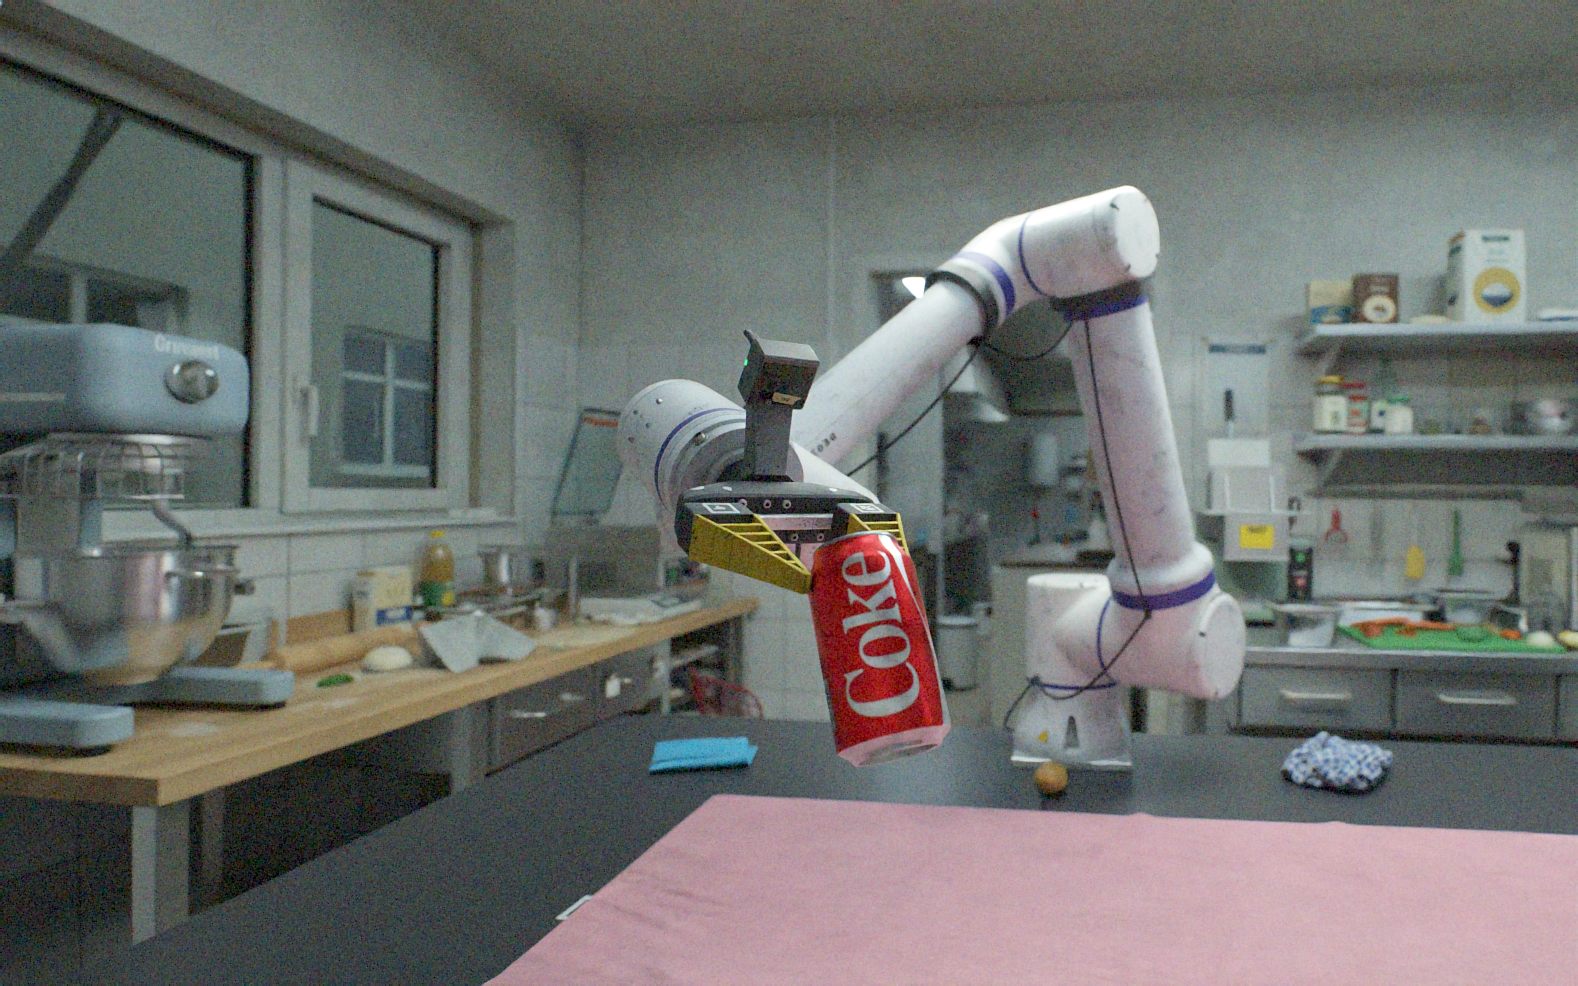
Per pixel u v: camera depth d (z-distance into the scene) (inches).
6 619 43.40
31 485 49.97
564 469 103.74
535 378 109.15
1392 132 104.11
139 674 48.94
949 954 30.47
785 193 114.49
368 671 64.35
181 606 48.79
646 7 88.00
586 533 102.85
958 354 248.99
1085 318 41.87
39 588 45.37
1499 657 75.60
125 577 46.71
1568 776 50.44
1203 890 35.56
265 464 80.18
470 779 63.06
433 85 92.17
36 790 42.10
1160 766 52.02
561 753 53.49
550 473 112.32
